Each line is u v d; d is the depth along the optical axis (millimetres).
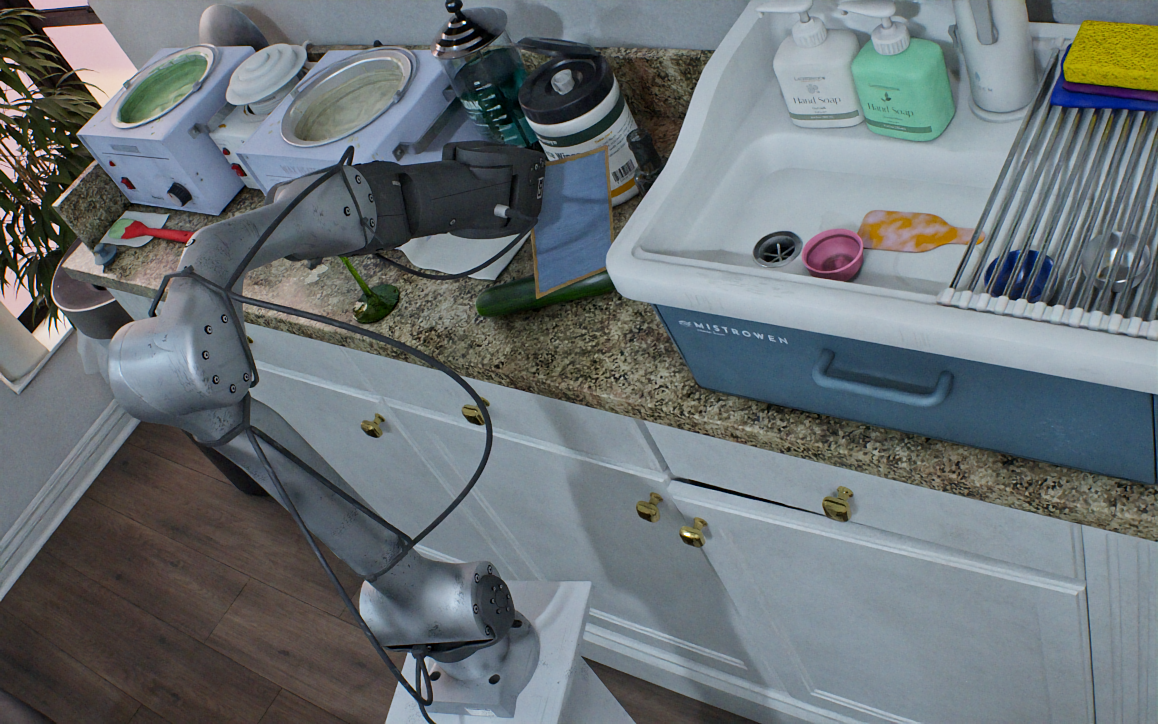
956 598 1269
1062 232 1003
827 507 1186
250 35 1902
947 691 1488
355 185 919
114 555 2812
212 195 1793
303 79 1645
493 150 1104
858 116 1135
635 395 1242
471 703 1008
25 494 2915
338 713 2255
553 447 1509
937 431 1044
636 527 1590
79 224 1892
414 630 966
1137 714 1255
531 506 1733
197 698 2410
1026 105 1064
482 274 1469
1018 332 868
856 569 1333
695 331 1116
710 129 1169
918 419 1044
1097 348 831
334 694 2289
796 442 1128
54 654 2660
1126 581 1057
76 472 3015
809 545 1324
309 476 825
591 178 1263
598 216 1290
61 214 1870
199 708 2390
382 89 1624
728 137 1194
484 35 1380
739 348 1101
